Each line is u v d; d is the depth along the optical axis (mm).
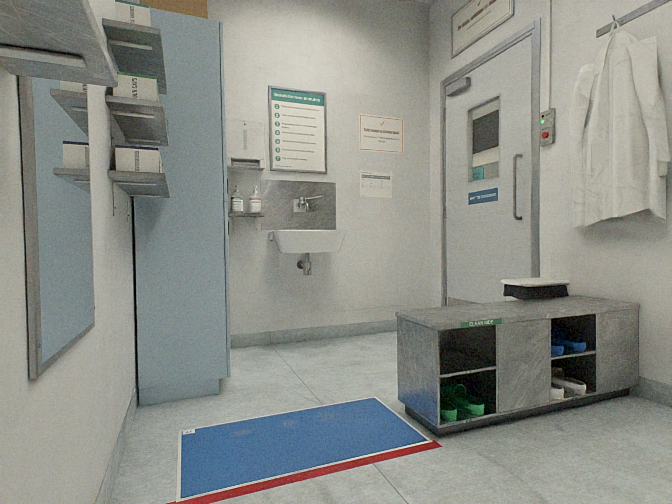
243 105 2857
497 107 5304
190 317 1926
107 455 1185
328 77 3091
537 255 2413
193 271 1927
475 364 1605
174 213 1891
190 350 1929
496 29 2701
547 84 2318
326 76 3085
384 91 3273
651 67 1742
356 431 1568
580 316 1855
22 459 581
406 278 3385
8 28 447
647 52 1763
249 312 2901
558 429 1577
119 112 1360
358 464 1339
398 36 3310
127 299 1647
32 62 527
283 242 2638
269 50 2918
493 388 1597
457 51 3070
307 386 2075
